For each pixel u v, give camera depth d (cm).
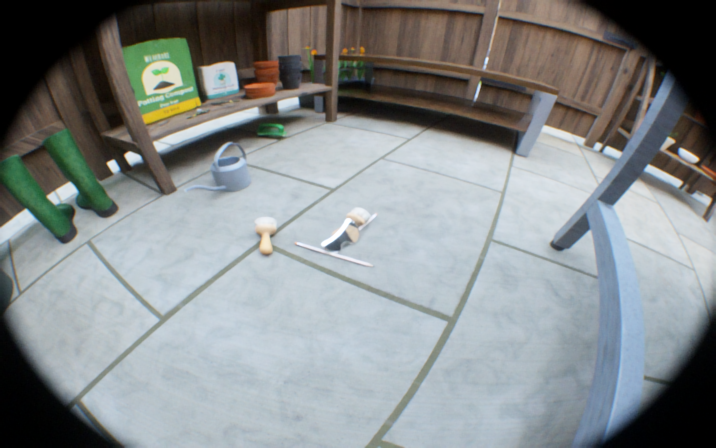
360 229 65.4
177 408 29.0
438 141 117.1
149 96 63.0
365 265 56.9
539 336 43.0
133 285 47.6
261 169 88.7
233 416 29.8
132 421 24.6
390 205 74.4
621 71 94.5
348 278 54.2
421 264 57.7
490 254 60.9
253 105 83.9
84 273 48.0
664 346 35.6
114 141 69.6
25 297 38.0
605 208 44.1
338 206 73.0
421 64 98.9
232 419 29.3
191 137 115.5
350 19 145.3
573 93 128.1
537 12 93.7
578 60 107.5
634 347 20.1
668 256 61.5
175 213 67.9
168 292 47.6
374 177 86.3
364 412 32.5
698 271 54.9
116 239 58.1
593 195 49.0
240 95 98.6
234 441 26.1
